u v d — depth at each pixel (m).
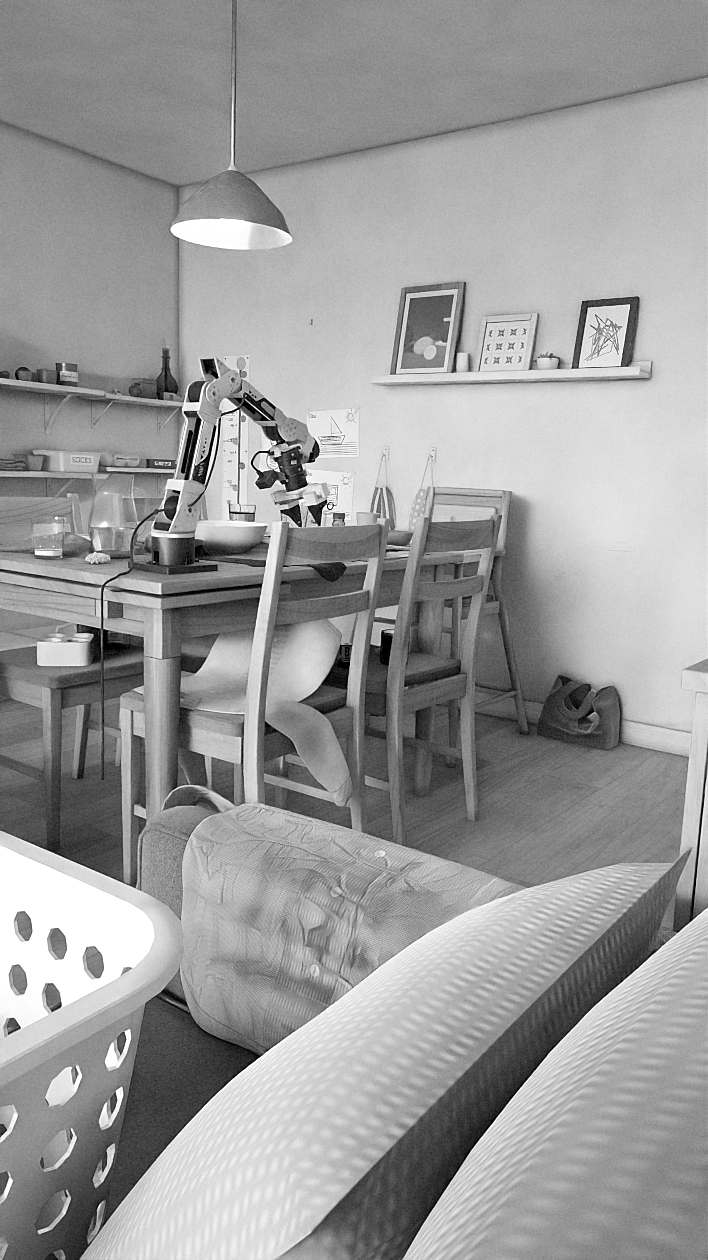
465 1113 0.388
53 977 0.673
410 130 3.722
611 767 3.265
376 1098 0.369
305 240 4.203
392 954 0.813
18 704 3.773
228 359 4.554
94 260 4.282
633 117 3.310
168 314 4.663
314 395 4.270
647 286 3.341
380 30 2.904
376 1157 0.335
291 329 4.306
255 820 1.001
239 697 2.148
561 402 3.575
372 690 2.396
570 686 3.570
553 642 3.704
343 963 0.841
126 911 0.628
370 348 4.061
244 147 4.001
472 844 2.536
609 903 0.547
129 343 4.495
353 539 2.023
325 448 4.265
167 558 2.039
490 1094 0.405
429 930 0.806
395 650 2.356
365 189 3.988
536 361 3.541
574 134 3.438
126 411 4.532
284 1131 0.364
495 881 0.866
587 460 3.540
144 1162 0.756
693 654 3.387
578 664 3.652
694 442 3.303
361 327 4.077
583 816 2.782
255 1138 0.375
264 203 2.331
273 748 2.009
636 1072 0.299
